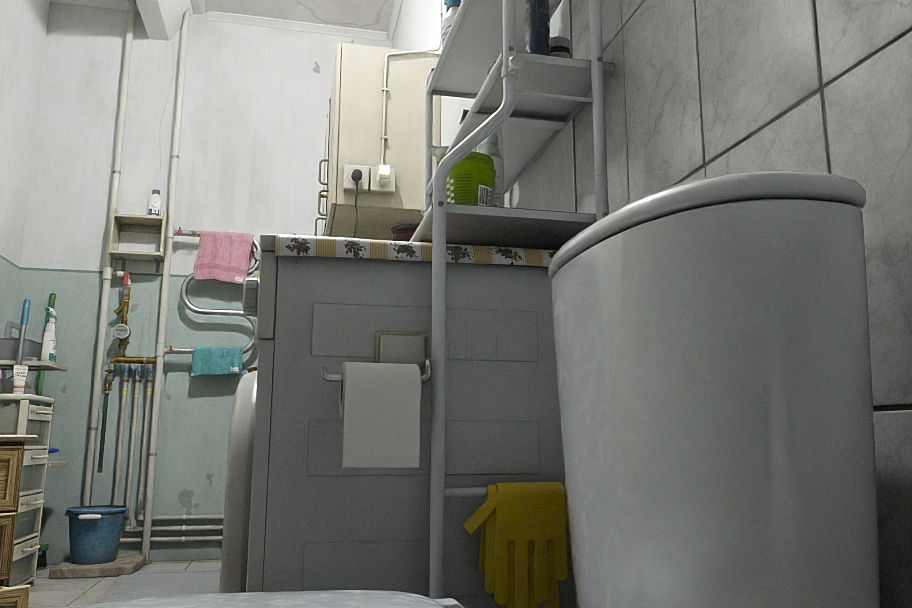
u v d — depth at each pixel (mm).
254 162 3987
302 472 986
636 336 571
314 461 991
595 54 1136
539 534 978
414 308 1058
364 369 930
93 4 3941
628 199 1108
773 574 487
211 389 3732
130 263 3756
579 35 1332
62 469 3521
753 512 495
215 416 3713
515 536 971
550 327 1100
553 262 733
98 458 3563
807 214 513
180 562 3506
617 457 590
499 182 1240
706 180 534
